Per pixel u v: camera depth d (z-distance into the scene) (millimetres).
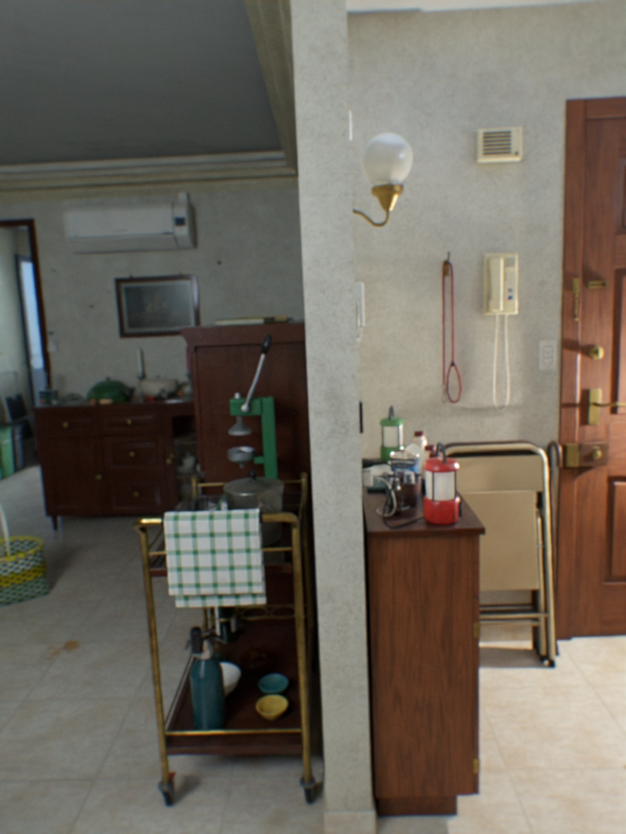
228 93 3087
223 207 4401
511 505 2500
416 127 2379
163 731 1821
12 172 4359
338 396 1547
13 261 6797
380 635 1703
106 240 4266
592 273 2453
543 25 2310
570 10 2300
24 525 4530
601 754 2014
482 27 2316
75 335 4575
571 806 1814
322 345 1527
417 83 2353
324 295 1507
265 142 4017
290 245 4433
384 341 2513
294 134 3276
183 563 1640
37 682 2556
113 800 1913
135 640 2852
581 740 2081
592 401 2530
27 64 2630
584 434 2558
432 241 2446
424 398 2547
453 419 2558
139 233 4241
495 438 2567
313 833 1760
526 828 1745
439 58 2337
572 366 2496
